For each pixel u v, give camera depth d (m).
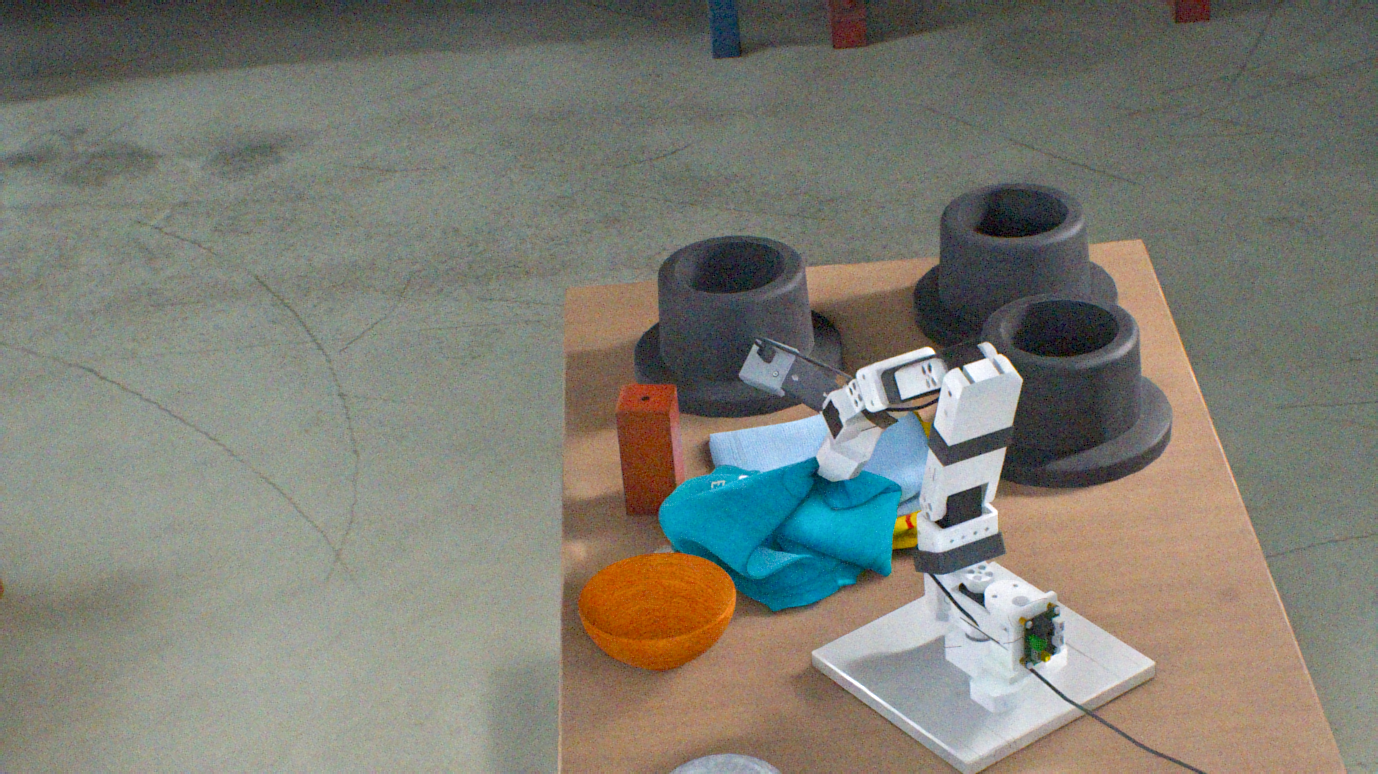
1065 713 1.960
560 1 4.809
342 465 3.510
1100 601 2.097
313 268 3.989
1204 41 4.483
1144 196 4.017
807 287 2.410
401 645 3.158
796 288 2.368
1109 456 2.238
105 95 4.582
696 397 2.366
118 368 3.768
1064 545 2.166
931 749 1.949
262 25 4.802
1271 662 2.017
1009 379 1.878
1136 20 4.575
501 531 3.352
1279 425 3.448
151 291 3.960
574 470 2.310
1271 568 3.179
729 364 2.368
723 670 2.052
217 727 3.045
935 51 4.518
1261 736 1.943
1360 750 2.882
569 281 3.903
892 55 4.515
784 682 2.034
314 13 4.835
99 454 3.573
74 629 3.229
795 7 4.718
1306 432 3.429
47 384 3.742
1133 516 2.195
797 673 2.043
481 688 3.076
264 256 4.033
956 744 1.934
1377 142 4.121
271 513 3.422
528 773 2.939
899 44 4.552
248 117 4.467
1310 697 1.978
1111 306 2.287
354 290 3.922
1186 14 4.543
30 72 4.687
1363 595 3.121
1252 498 3.308
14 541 3.404
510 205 4.126
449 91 4.505
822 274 2.583
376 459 3.517
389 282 3.936
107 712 3.083
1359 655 3.024
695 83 4.469
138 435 3.608
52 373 3.768
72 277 4.014
